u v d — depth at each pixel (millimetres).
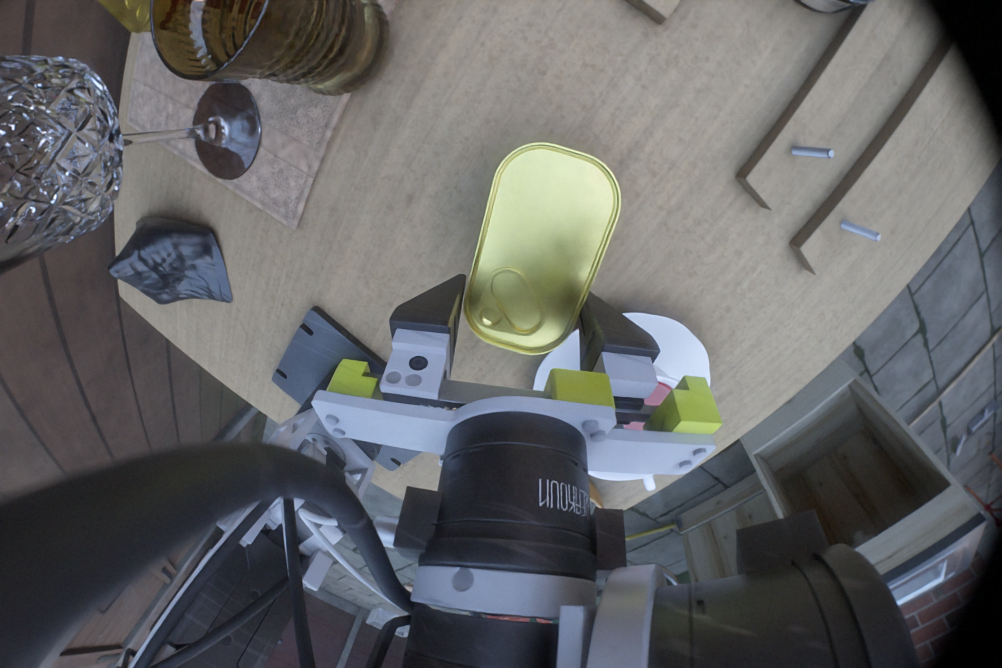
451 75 180
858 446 832
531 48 161
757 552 50
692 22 126
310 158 224
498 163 204
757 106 137
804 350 201
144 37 185
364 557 75
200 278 302
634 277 218
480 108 188
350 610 3865
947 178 91
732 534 1182
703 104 149
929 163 95
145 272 257
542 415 104
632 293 224
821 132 120
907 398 816
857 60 87
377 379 140
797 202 156
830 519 800
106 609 632
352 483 248
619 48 148
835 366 772
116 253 340
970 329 549
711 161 165
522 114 184
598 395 108
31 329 270
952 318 585
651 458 116
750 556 51
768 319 201
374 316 288
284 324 319
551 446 97
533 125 186
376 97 197
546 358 247
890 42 69
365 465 278
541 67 166
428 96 190
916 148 91
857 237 147
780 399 228
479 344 277
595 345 138
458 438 111
